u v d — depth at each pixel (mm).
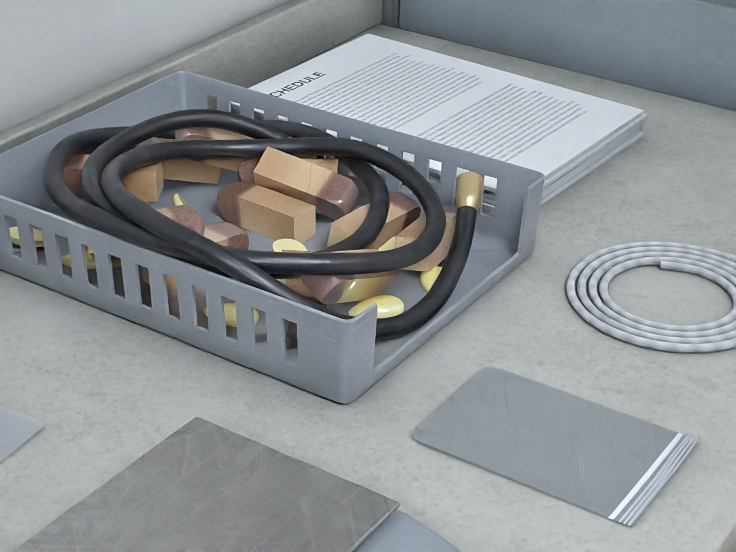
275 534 759
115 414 915
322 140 1136
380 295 1021
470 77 1341
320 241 1106
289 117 1187
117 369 958
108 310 1016
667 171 1232
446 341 995
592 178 1218
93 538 754
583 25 1402
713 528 829
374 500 784
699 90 1362
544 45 1435
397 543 770
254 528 763
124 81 1225
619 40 1387
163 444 824
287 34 1391
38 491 847
